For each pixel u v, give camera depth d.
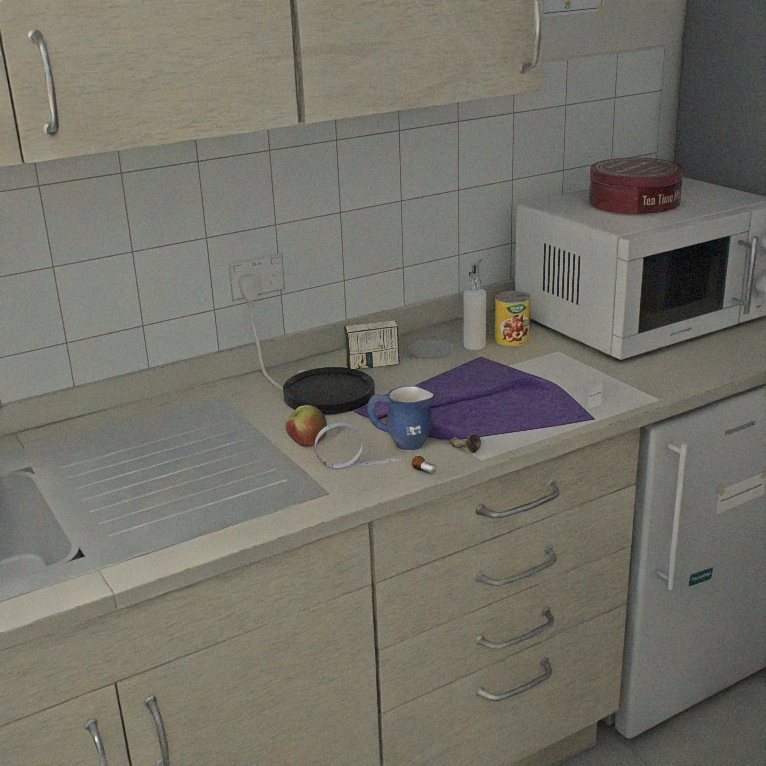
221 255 2.045
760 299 2.274
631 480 2.015
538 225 2.233
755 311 2.279
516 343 2.231
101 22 1.487
